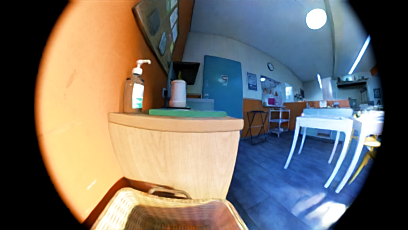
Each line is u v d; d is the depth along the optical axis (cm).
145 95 37.6
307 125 49.5
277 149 126.5
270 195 32.2
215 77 195.5
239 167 98.1
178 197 12.7
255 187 51.9
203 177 16.7
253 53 234.7
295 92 290.6
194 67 97.9
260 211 18.4
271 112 245.4
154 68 44.3
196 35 191.5
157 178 13.8
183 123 16.1
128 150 12.5
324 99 81.5
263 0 45.1
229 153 18.2
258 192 43.0
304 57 153.2
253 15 101.6
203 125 17.0
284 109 211.8
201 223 7.3
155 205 7.1
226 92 200.8
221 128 17.8
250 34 178.0
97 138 5.8
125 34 10.1
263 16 92.4
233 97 204.7
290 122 225.7
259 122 230.6
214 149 17.4
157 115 19.3
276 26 104.9
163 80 68.6
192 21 147.0
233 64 207.6
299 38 91.7
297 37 94.1
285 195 21.9
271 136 213.3
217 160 17.5
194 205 9.8
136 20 10.6
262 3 54.6
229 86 202.9
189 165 16.1
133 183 11.1
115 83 13.9
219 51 205.5
